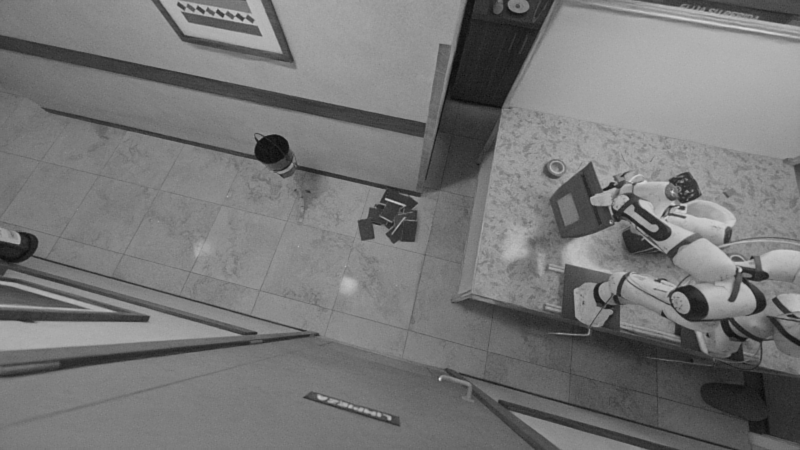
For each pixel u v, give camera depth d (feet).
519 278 5.323
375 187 8.473
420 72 4.387
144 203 8.351
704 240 3.098
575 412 5.566
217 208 8.292
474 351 7.086
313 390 2.450
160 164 8.746
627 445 3.714
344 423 1.904
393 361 6.039
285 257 7.838
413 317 7.340
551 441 2.894
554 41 4.993
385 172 7.564
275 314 7.379
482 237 5.569
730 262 2.872
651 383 6.851
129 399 1.464
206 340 3.035
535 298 5.210
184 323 3.974
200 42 4.823
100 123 9.116
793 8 4.416
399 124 5.551
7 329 1.996
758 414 5.928
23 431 1.033
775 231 5.577
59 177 8.626
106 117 8.684
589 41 4.855
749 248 5.476
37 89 8.094
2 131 9.142
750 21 4.069
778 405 6.448
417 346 7.128
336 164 7.828
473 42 7.278
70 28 5.415
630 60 4.976
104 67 6.218
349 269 7.728
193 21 4.502
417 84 4.613
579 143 6.208
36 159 8.821
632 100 5.656
